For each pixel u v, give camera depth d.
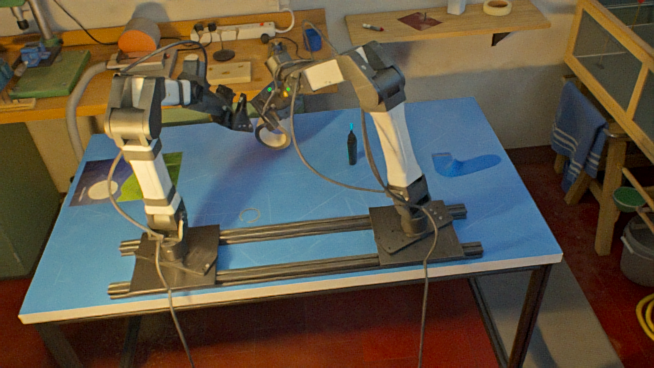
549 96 2.601
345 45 2.345
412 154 1.249
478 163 1.600
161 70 1.958
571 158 2.397
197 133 1.799
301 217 1.470
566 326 2.095
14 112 1.850
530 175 2.778
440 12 2.230
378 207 1.430
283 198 1.532
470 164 1.598
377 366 2.011
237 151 1.712
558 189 2.688
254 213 1.492
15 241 2.259
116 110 1.085
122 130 1.079
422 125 1.766
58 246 1.435
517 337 1.587
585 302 2.172
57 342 1.363
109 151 1.748
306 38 1.324
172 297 1.287
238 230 1.402
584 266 2.314
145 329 2.190
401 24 2.164
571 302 2.176
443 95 2.545
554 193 2.667
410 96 2.533
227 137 1.773
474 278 2.026
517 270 1.365
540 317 2.132
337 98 2.505
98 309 1.286
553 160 2.852
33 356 2.122
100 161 1.710
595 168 2.225
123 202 1.556
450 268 1.320
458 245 1.314
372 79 1.152
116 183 1.622
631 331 2.066
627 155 2.401
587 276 2.273
